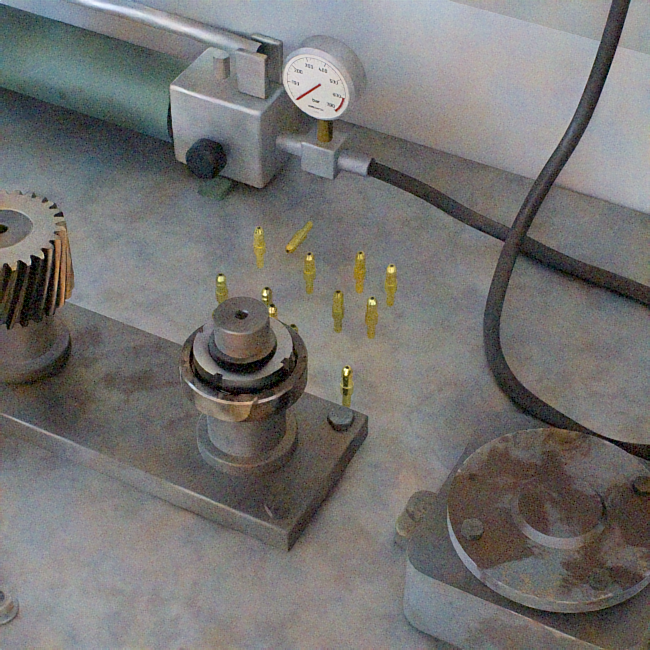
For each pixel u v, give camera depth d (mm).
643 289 1160
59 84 1288
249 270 1193
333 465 1015
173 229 1230
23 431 1049
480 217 1208
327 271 1193
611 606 885
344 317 1154
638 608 884
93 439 1031
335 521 1007
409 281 1184
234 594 963
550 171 1139
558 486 931
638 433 1067
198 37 1215
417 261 1202
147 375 1076
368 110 1329
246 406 947
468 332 1142
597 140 1232
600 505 920
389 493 1025
